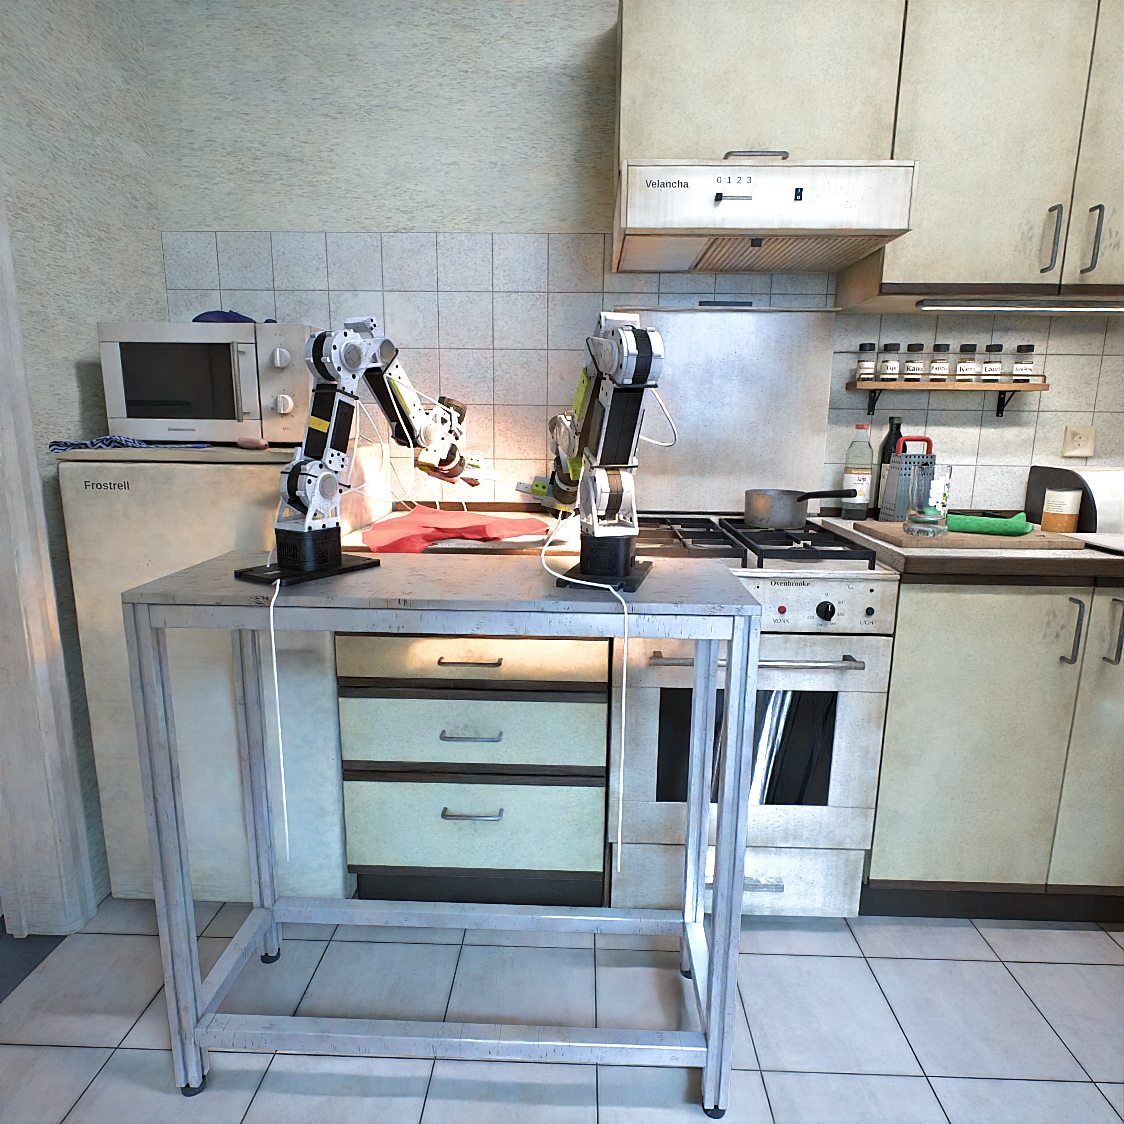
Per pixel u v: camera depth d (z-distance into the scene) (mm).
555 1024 1437
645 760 1611
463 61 1877
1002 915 1751
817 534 1779
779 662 1503
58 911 1652
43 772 1584
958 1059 1370
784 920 1743
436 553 1522
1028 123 1582
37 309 1542
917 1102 1282
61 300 1612
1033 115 1578
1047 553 1540
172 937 1219
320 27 1871
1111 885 1652
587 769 1631
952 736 1592
